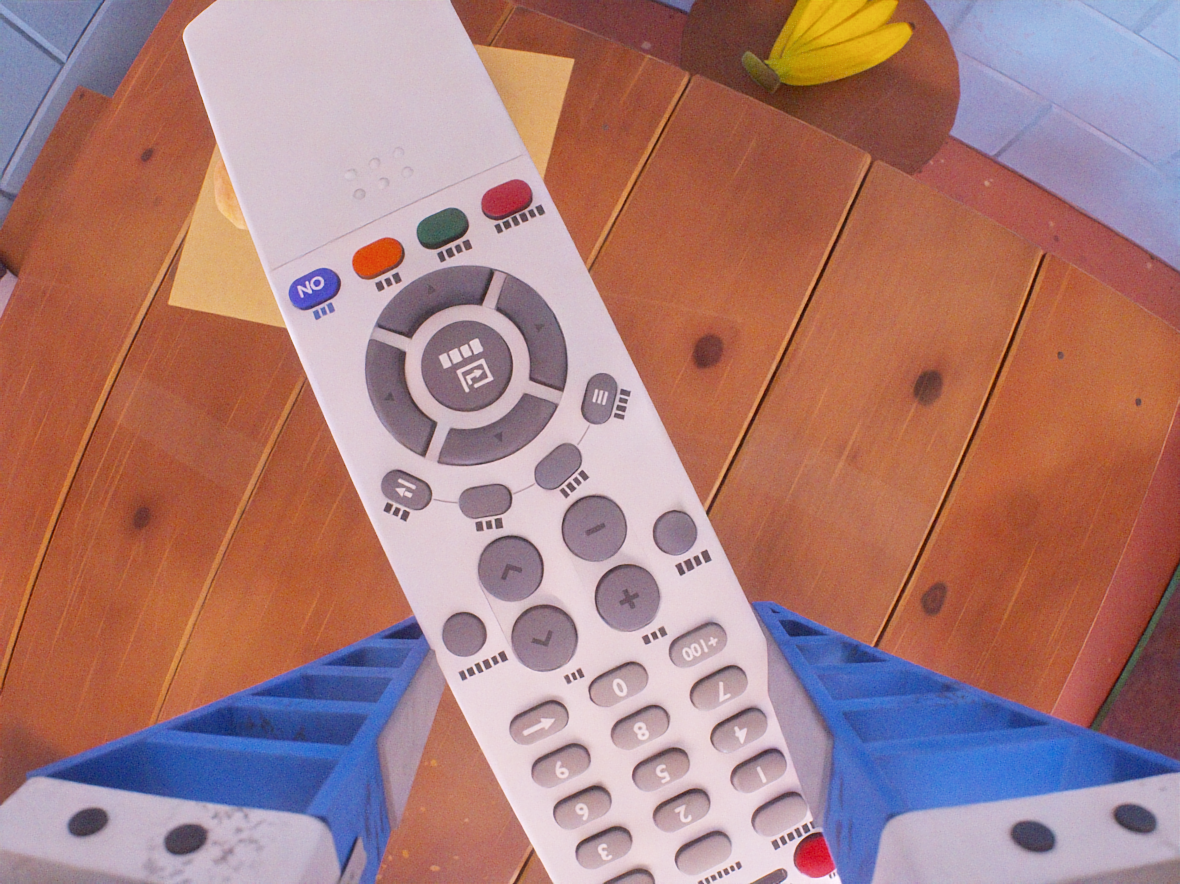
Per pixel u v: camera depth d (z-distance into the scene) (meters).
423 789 0.382
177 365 0.403
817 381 0.386
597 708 0.111
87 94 0.740
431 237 0.114
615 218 0.400
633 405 0.115
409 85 0.118
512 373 0.118
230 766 0.077
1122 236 1.130
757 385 0.388
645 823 0.110
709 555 0.114
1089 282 0.384
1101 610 1.090
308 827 0.064
